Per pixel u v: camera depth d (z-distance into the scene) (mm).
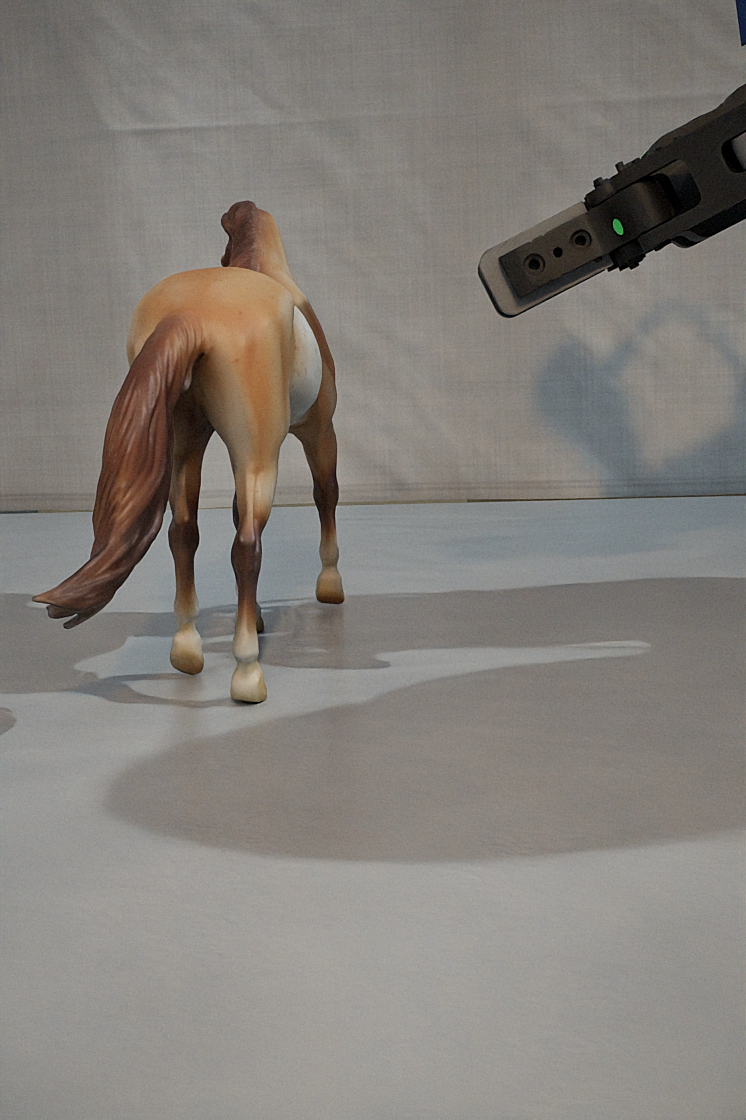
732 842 360
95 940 321
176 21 938
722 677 508
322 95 940
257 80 943
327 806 398
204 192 952
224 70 943
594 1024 275
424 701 495
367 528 861
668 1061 261
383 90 934
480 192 931
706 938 309
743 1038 268
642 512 873
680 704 478
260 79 943
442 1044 270
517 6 909
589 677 516
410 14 925
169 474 478
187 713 494
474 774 419
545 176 919
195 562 776
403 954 308
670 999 283
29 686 539
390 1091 255
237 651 493
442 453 960
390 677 528
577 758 429
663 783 404
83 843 379
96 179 955
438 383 954
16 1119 252
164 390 471
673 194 526
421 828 379
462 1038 272
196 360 493
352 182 945
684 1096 250
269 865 359
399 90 933
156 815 398
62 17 948
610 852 357
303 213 952
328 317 959
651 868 346
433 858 359
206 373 495
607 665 531
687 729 451
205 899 340
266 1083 260
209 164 950
